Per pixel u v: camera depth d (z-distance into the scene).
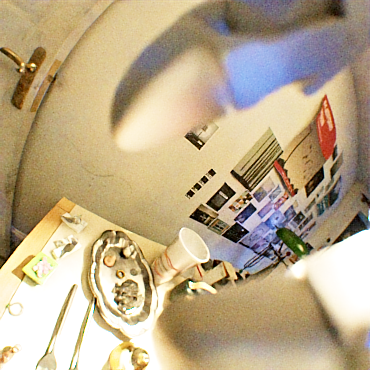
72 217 0.300
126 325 0.187
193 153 0.531
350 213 1.084
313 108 0.559
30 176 0.406
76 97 0.351
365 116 0.617
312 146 0.652
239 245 0.910
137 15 0.281
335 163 0.817
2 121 0.216
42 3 0.129
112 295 0.230
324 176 0.843
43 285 0.152
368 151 0.769
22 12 0.119
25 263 0.152
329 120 0.611
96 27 0.270
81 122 0.389
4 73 0.170
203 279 0.417
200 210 0.666
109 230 0.356
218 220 0.727
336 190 1.007
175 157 0.522
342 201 1.196
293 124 0.574
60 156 0.414
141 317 0.223
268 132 0.559
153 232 0.666
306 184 0.805
